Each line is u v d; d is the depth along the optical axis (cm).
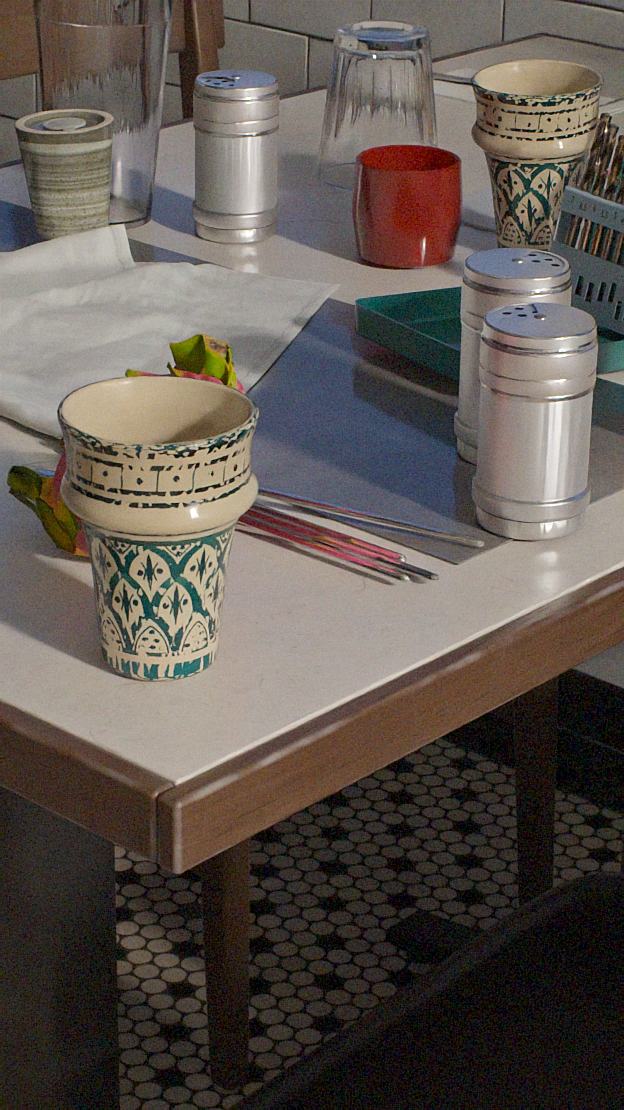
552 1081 128.8
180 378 104.8
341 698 102.9
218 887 197.5
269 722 100.9
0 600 110.9
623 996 135.9
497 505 116.9
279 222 164.0
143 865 235.9
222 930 198.7
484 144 153.3
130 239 159.4
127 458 98.3
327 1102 127.2
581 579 113.9
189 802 95.5
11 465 125.2
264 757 98.4
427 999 136.1
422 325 143.2
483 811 246.2
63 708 101.7
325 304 148.3
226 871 196.7
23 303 143.7
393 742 104.1
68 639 107.5
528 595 112.3
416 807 246.6
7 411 130.0
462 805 247.2
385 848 239.4
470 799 248.3
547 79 157.1
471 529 118.5
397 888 232.9
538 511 116.4
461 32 231.6
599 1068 129.9
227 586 112.6
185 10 226.1
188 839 96.0
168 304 146.6
